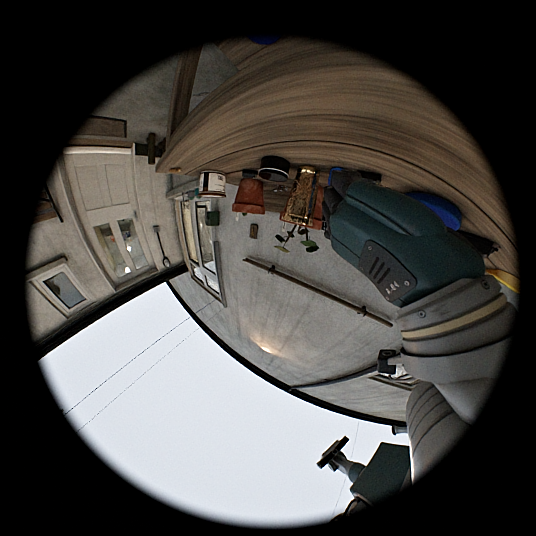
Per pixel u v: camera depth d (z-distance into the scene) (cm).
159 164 13.5
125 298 86.6
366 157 8.2
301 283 68.3
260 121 6.6
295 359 133.9
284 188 41.3
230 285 122.0
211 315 237.1
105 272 63.3
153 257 123.6
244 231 77.4
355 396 117.2
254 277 94.9
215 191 28.9
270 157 16.0
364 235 5.4
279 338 124.0
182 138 7.5
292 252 67.0
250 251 83.6
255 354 212.3
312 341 97.0
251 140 10.8
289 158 15.9
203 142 9.9
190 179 77.8
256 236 73.8
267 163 16.9
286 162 17.1
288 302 88.4
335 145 8.6
